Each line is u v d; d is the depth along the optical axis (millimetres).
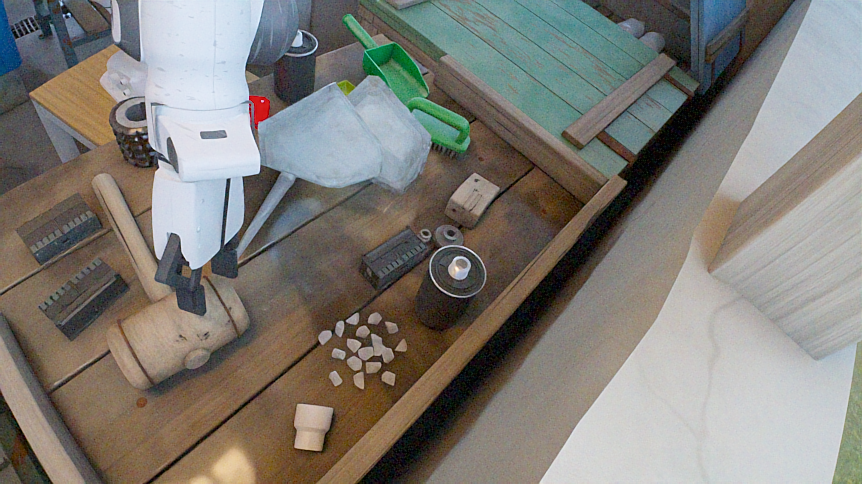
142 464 475
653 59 1436
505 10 1343
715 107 1294
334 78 938
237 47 358
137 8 341
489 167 911
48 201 615
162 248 418
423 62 1193
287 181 729
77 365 510
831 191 209
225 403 541
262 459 518
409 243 703
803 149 275
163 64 338
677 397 220
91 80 965
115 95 949
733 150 398
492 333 599
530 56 1227
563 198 918
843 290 227
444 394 1385
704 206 327
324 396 580
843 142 216
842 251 219
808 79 532
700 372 231
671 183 701
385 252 682
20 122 1489
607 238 1119
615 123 1153
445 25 1201
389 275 676
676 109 1288
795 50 588
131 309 570
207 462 498
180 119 358
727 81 2127
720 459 204
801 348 260
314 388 583
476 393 917
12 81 1444
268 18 436
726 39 1523
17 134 1458
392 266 675
